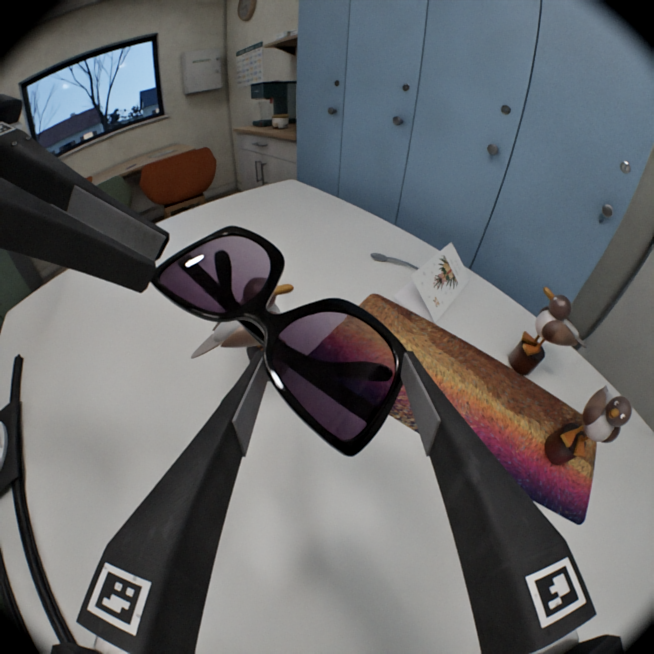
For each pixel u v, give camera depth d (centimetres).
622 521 20.6
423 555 24.0
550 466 29.9
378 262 60.3
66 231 5.8
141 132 174.4
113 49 95.9
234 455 8.1
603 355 67.9
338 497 29.1
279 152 126.9
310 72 72.1
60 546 17.4
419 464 31.9
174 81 157.5
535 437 33.3
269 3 96.2
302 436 34.1
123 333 43.7
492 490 5.3
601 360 69.2
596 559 18.1
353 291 53.2
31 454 24.8
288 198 84.1
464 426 7.7
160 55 127.5
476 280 58.7
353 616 19.2
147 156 182.0
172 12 96.3
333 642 16.9
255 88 123.0
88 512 22.5
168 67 142.4
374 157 77.5
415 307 50.9
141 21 86.5
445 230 72.7
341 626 18.3
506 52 29.2
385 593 21.1
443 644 15.6
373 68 55.9
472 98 43.5
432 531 26.0
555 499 26.3
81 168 153.3
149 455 30.0
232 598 19.7
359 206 95.2
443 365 42.2
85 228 6.3
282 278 55.0
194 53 139.1
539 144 38.6
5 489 18.6
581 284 46.4
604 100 20.3
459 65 39.5
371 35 47.7
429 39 38.9
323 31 55.6
